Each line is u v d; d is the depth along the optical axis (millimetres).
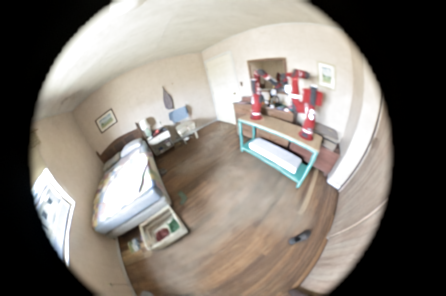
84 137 1210
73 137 792
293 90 728
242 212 1137
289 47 698
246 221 1033
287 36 553
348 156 515
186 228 1105
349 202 338
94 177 1239
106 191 1025
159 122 2461
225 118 3225
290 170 1207
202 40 1302
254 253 705
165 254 821
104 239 632
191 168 1973
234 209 1196
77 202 517
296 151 1398
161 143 2711
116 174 1317
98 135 1502
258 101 1249
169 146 2574
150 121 2303
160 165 2280
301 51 598
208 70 2437
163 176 1966
